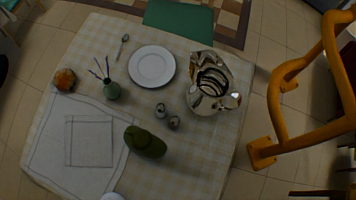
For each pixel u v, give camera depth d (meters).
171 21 1.279
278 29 1.931
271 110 1.224
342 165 1.469
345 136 1.579
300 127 1.595
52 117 0.771
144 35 0.916
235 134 0.791
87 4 1.905
